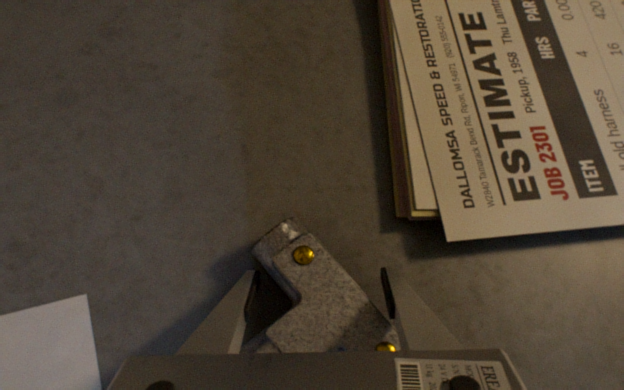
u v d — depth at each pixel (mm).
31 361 194
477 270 232
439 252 233
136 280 211
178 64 253
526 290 231
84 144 231
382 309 220
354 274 224
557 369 219
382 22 268
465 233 222
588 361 222
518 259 237
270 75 257
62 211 218
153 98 244
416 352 109
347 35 273
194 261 217
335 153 245
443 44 260
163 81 248
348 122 253
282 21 271
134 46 254
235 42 262
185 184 230
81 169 226
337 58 267
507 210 229
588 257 242
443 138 239
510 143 242
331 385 100
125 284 210
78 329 201
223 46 260
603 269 240
